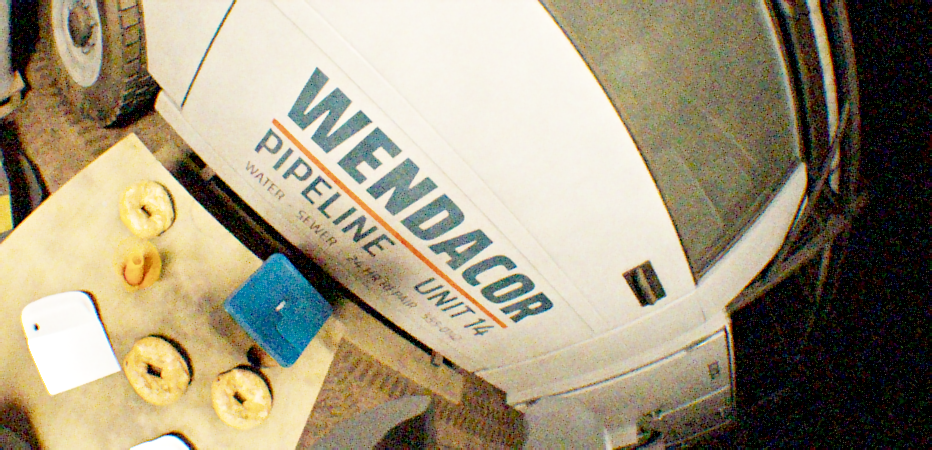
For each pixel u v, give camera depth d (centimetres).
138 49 78.9
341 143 71.4
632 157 56.9
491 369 110.0
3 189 48.4
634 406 106.8
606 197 62.8
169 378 31.8
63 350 23.5
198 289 44.1
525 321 89.1
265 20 60.4
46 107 87.6
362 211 80.2
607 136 56.4
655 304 75.2
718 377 86.5
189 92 74.8
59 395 20.0
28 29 85.3
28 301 22.8
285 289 42.8
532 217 69.8
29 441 12.3
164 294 39.7
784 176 56.6
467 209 72.7
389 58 59.4
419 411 10.3
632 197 61.2
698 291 70.2
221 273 48.4
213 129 78.6
